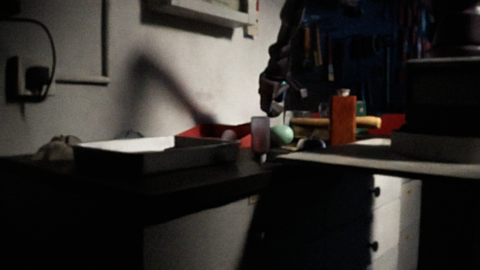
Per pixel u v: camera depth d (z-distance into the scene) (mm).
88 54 1019
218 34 1372
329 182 944
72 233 662
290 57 1660
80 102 1010
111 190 583
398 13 2543
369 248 1147
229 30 1413
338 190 981
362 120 1239
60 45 963
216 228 655
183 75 1263
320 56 1784
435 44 770
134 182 610
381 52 2381
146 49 1152
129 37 1108
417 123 737
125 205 563
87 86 1022
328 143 1196
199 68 1313
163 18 1192
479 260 809
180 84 1255
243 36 1472
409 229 1534
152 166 656
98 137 1053
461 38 727
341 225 1004
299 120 1334
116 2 1071
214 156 773
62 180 674
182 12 1177
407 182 1500
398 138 782
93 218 618
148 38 1156
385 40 2417
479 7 729
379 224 1195
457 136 683
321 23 1834
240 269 708
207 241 641
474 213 729
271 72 1152
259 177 702
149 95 1169
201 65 1319
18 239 809
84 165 730
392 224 1280
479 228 769
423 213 783
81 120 1015
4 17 691
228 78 1422
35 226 751
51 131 958
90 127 1035
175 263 592
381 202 1198
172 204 555
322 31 1844
